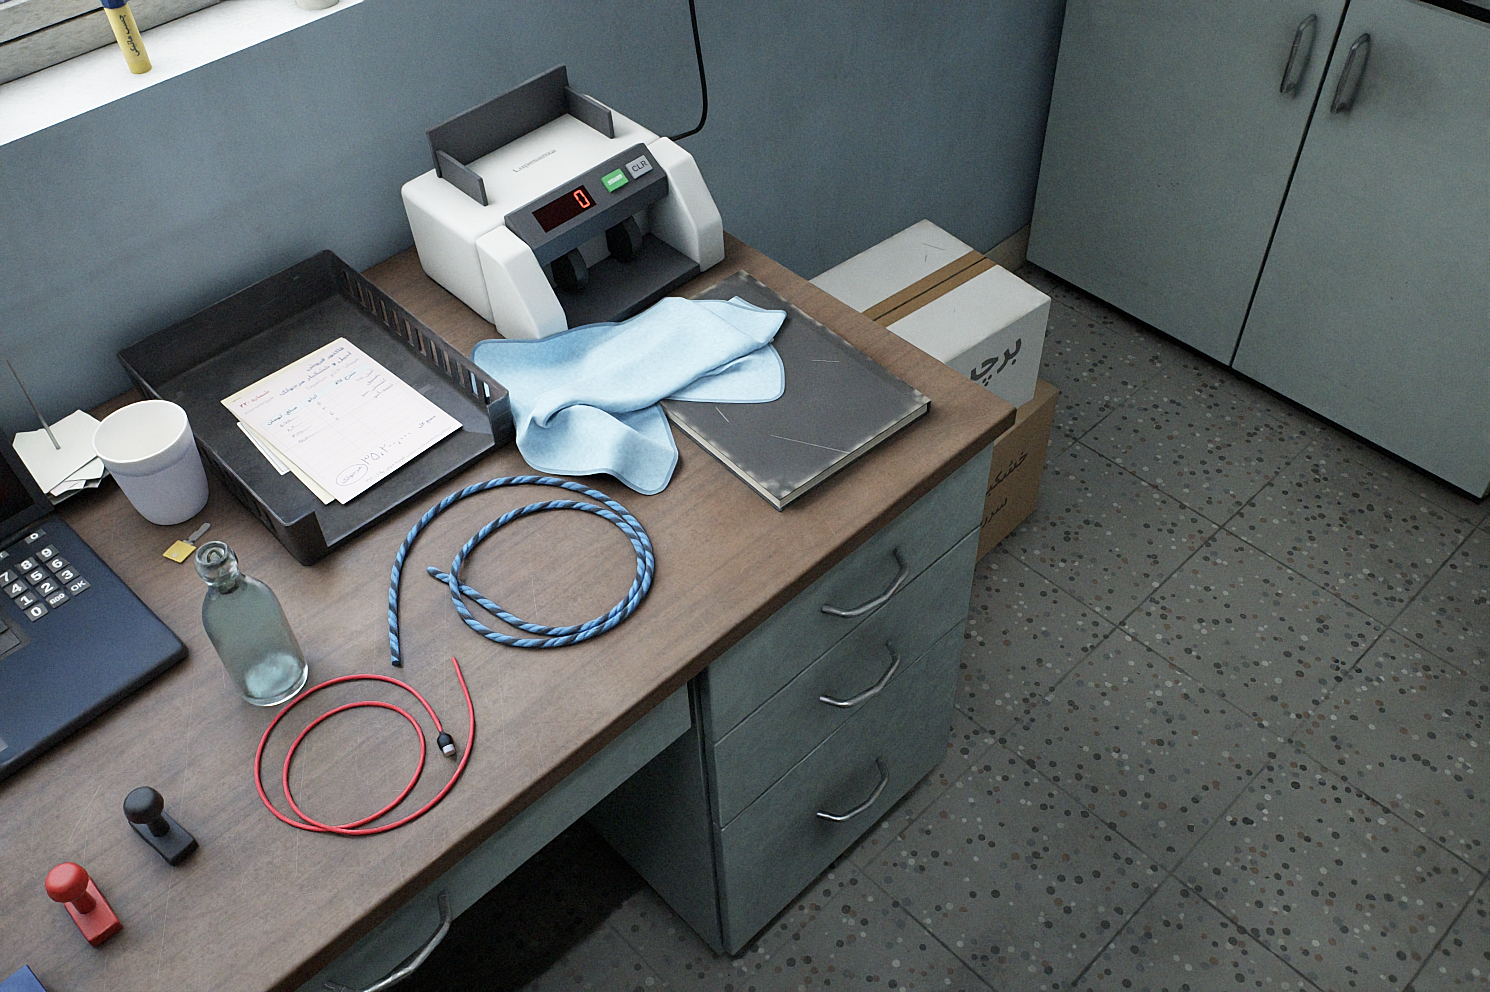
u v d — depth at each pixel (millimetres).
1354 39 1919
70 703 1122
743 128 1914
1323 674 2030
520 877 1832
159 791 1082
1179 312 2423
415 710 1130
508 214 1389
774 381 1378
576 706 1128
